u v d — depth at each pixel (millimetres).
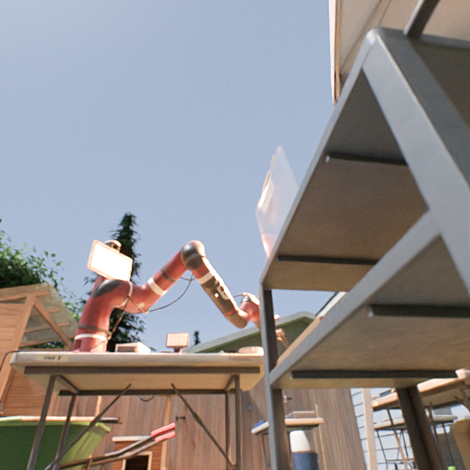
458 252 312
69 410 1639
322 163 687
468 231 303
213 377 1625
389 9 1669
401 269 398
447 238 327
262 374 1609
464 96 571
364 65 513
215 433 5594
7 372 3542
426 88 407
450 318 484
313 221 850
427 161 361
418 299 468
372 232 900
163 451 3801
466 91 563
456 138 352
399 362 764
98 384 1666
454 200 321
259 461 5544
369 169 705
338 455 5771
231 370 1453
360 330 569
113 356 1373
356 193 767
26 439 1787
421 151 372
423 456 936
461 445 2444
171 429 1901
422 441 958
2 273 9317
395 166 676
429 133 361
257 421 5884
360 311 497
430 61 518
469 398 2428
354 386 987
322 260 997
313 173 712
